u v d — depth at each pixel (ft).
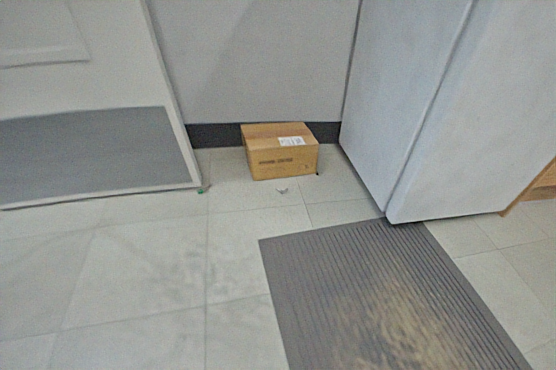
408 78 1.612
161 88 1.592
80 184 1.951
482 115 1.429
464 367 1.578
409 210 2.084
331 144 3.290
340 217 2.376
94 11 1.158
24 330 1.360
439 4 1.221
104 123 1.646
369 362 1.530
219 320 1.594
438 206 2.158
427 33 1.357
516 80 1.271
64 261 1.697
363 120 2.362
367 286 1.890
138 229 1.975
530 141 1.745
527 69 1.225
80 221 1.949
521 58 1.162
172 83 2.213
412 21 1.451
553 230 2.762
